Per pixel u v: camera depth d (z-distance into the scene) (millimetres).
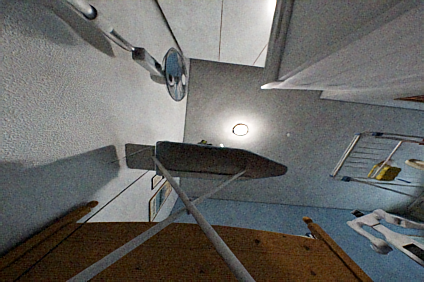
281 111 2218
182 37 1172
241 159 783
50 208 459
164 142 742
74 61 453
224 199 2984
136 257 388
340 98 2017
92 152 585
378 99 1854
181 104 1879
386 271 1760
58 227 447
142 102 903
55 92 416
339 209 3074
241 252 436
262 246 466
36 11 346
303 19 383
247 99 2142
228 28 996
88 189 597
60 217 497
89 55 499
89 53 498
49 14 371
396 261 1920
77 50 456
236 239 483
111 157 704
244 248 451
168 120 1468
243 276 212
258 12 826
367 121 2288
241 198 2973
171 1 813
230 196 2949
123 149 791
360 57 328
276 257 432
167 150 747
